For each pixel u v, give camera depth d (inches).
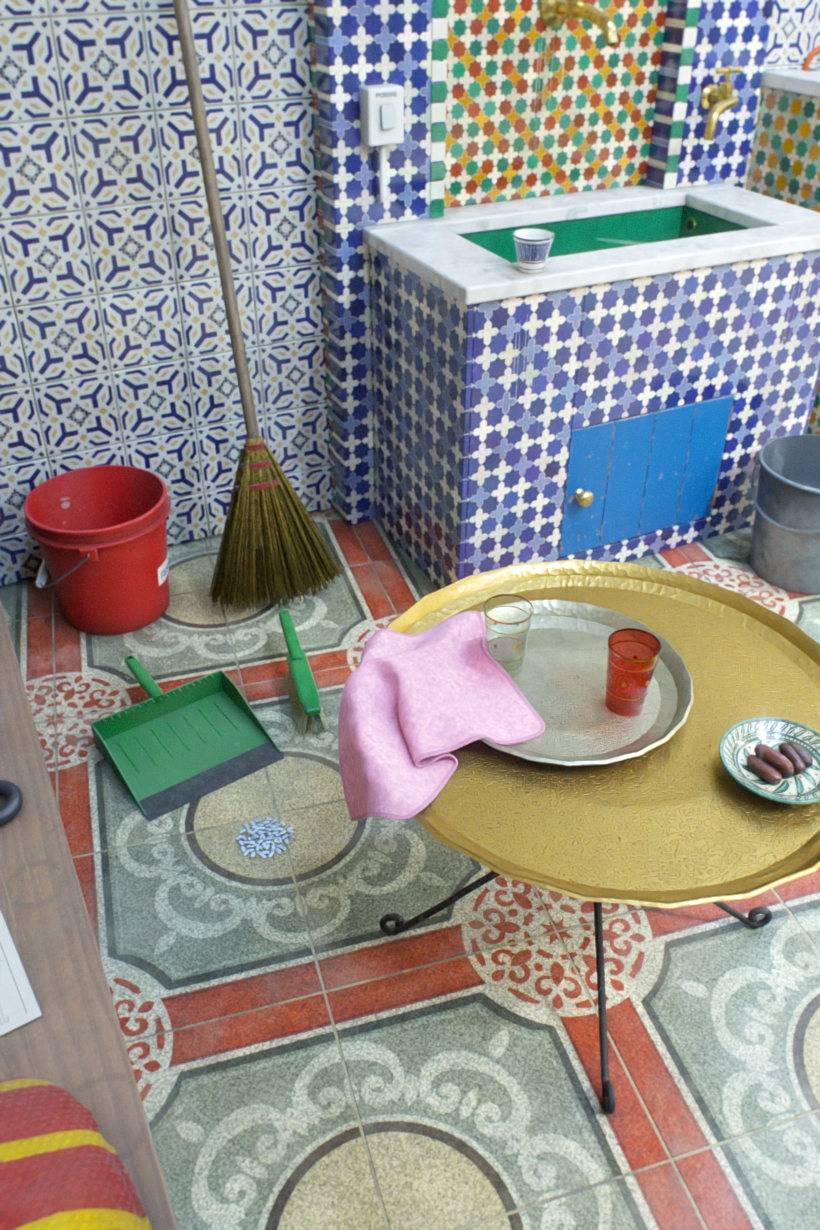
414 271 69.71
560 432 74.29
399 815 39.34
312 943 54.19
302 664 69.84
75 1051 30.84
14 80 63.81
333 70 68.70
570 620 50.72
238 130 71.54
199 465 84.30
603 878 37.75
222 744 66.60
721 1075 47.94
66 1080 30.07
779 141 88.75
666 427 78.86
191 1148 45.12
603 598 52.79
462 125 77.48
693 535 87.09
